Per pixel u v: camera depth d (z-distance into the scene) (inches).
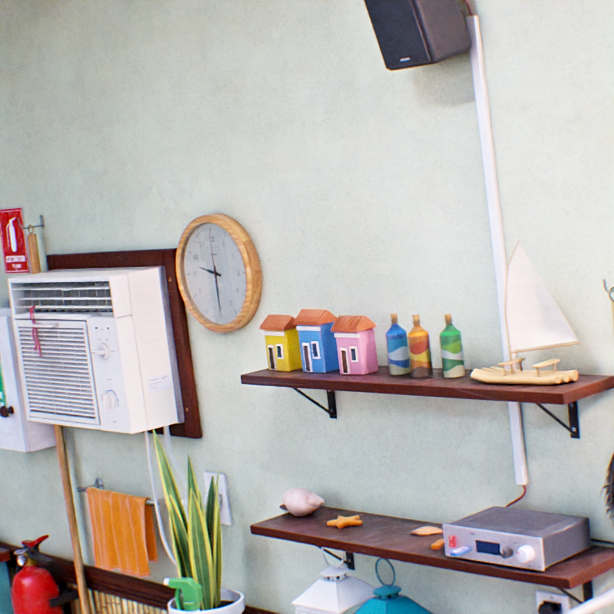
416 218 106.56
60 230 142.34
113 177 134.18
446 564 100.06
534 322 96.78
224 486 128.53
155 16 125.76
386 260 109.55
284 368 114.21
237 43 118.23
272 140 116.93
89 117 135.62
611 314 94.80
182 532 123.52
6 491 159.36
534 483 102.08
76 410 133.62
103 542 140.73
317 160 113.40
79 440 145.95
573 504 99.69
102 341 128.02
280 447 122.36
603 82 92.23
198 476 131.73
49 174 142.29
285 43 113.96
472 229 102.69
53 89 139.50
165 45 125.34
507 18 97.18
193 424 129.65
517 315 97.20
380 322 111.09
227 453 127.94
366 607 108.37
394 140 106.93
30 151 144.30
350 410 115.17
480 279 102.89
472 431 105.77
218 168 122.57
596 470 97.73
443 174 103.89
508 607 105.75
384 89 106.83
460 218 103.37
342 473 117.07
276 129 116.36
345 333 108.43
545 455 100.93
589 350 96.63
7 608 158.47
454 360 101.56
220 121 121.40
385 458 113.06
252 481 125.95
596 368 96.42
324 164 112.88
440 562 100.47
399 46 98.25
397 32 97.78
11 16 143.34
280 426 121.91
